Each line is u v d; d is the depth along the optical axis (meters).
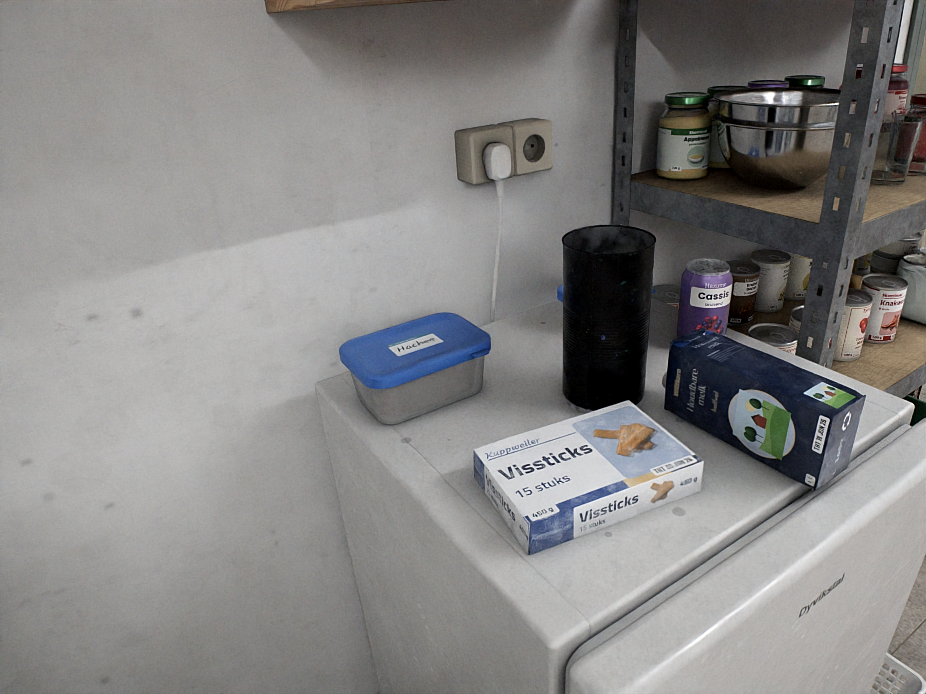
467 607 0.620
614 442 0.646
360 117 0.818
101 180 0.688
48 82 0.629
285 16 0.726
